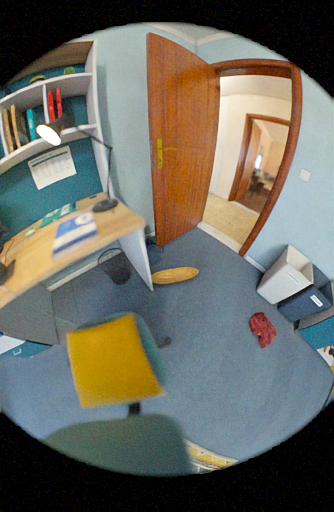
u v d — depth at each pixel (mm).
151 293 989
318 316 339
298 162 369
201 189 1233
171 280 1057
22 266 283
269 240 891
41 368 370
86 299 921
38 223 535
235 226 1718
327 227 350
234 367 505
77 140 449
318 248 464
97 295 958
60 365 460
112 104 399
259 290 888
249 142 1443
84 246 356
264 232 908
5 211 342
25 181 370
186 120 575
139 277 1106
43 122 224
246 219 1906
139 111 528
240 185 2254
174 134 620
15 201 376
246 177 2212
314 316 384
